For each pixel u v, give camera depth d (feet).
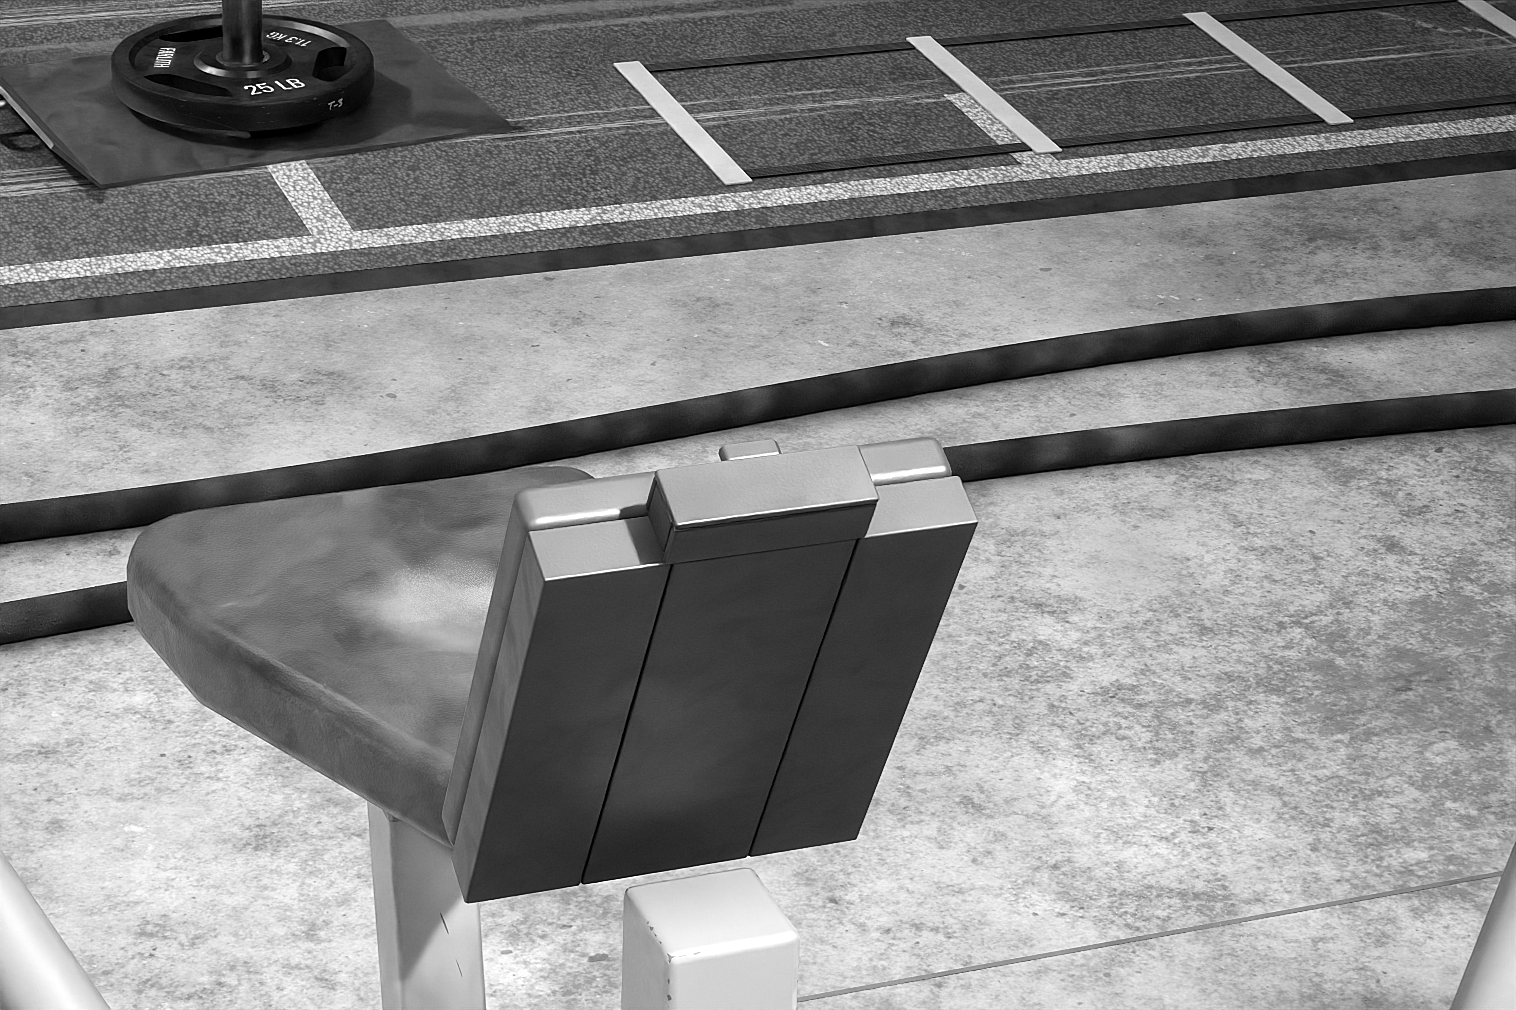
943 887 10.431
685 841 4.330
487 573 5.376
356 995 9.827
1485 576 12.270
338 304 13.771
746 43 16.398
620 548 3.863
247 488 12.193
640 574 3.861
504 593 3.965
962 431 13.061
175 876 10.294
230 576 5.331
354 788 5.067
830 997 9.924
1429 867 10.648
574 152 15.151
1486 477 12.934
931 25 16.723
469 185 14.784
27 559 11.892
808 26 16.633
